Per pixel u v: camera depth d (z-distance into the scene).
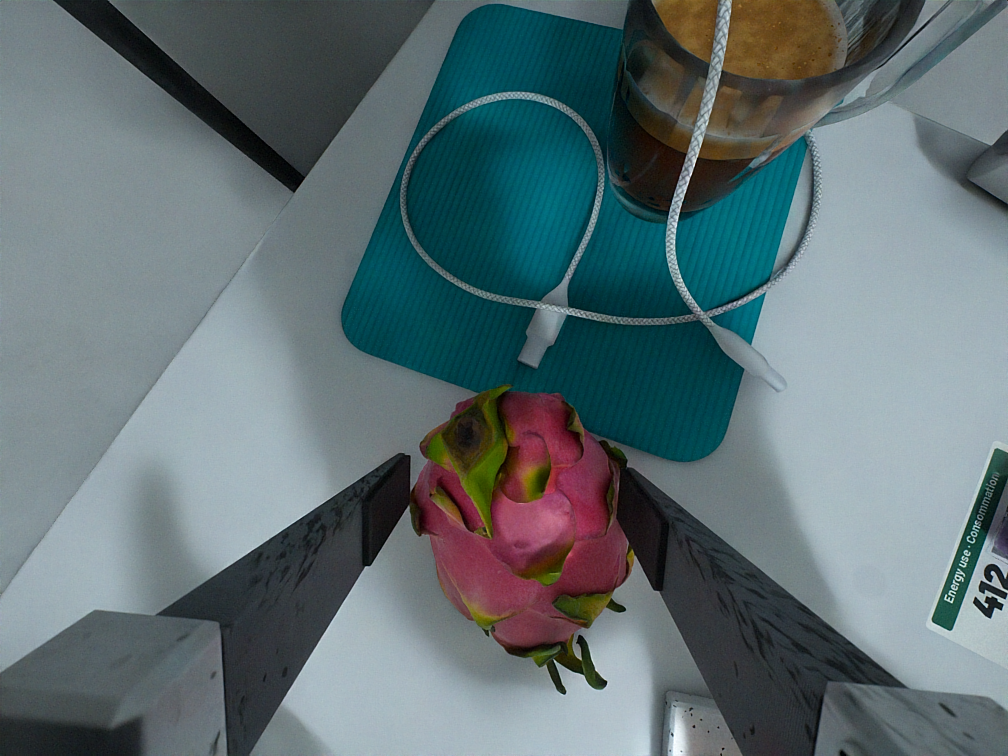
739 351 0.164
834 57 0.125
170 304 0.319
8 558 0.319
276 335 0.205
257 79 0.282
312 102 0.329
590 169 0.199
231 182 0.307
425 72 0.221
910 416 0.174
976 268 0.180
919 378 0.176
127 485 0.200
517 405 0.096
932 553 0.165
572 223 0.196
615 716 0.166
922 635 0.161
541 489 0.090
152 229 0.277
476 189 0.203
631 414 0.180
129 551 0.195
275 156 0.261
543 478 0.091
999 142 0.172
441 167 0.206
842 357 0.180
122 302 0.286
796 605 0.054
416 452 0.190
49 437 0.294
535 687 0.170
